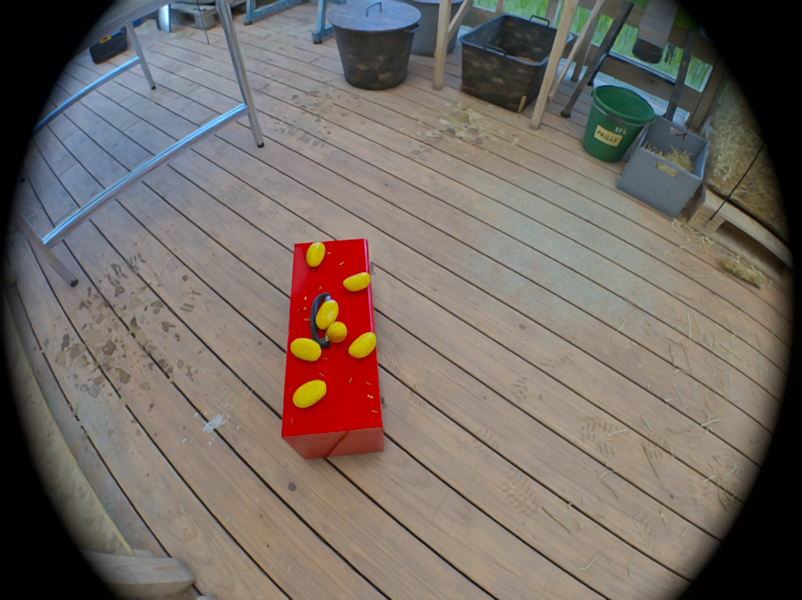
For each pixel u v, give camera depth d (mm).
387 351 1086
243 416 968
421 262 1284
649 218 1449
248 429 949
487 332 1130
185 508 830
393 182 1525
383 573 774
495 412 989
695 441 934
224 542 795
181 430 938
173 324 1123
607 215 1447
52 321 1113
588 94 2058
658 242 1371
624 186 1518
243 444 927
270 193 1476
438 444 940
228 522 820
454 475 898
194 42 2476
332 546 804
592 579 758
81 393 978
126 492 838
